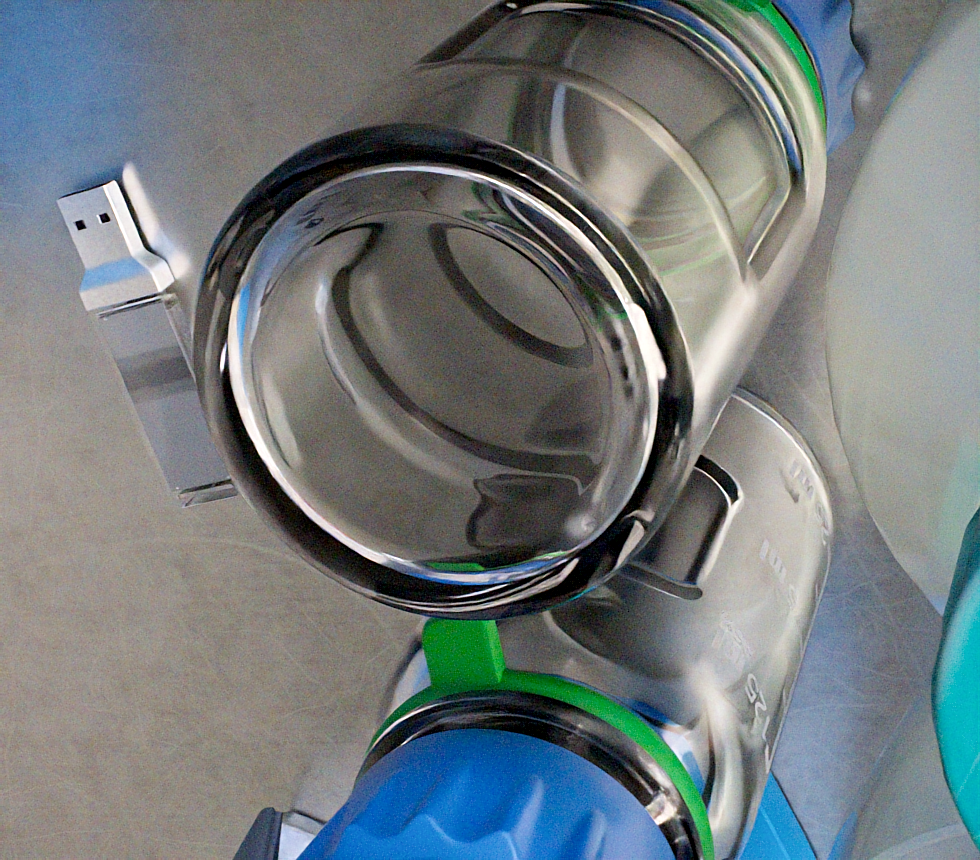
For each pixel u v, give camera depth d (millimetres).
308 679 435
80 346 419
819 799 407
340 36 372
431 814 258
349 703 435
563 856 258
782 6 318
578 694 285
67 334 418
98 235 400
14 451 435
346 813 275
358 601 423
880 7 340
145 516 431
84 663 453
